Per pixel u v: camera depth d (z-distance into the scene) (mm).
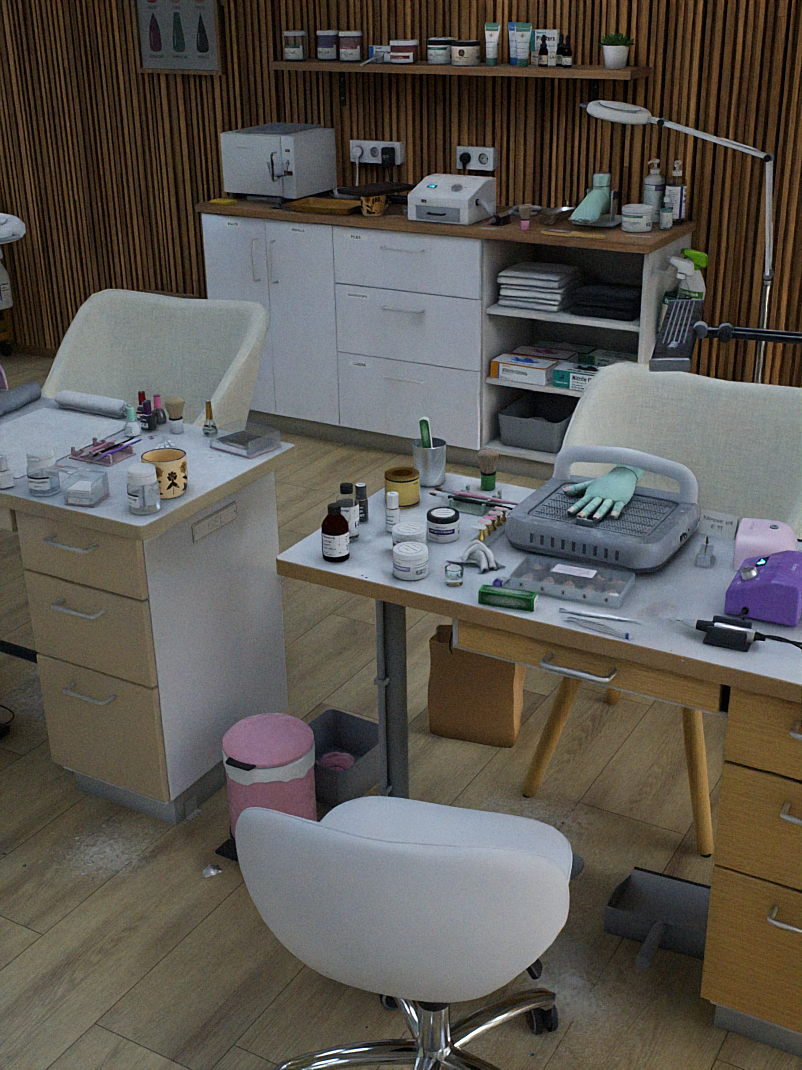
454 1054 2058
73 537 2607
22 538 2687
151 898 2630
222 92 5293
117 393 3764
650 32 4370
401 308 4683
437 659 3082
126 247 5821
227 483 2665
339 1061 2065
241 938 2518
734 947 2151
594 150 4593
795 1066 2207
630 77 4228
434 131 4871
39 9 5588
